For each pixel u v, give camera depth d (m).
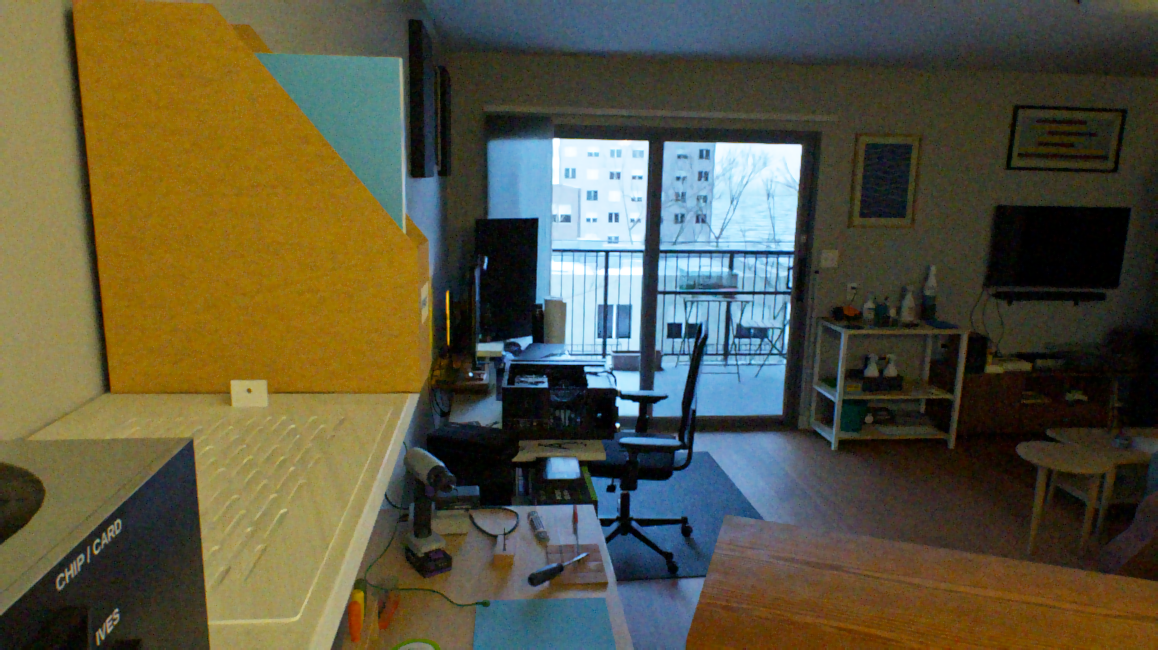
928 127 5.020
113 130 0.574
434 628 1.493
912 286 5.130
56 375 0.557
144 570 0.236
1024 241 5.153
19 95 0.514
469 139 4.744
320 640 0.309
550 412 3.144
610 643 1.454
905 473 4.578
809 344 5.201
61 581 0.190
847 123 4.961
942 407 5.193
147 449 0.263
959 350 4.912
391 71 0.641
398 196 0.658
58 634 0.179
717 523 3.855
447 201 4.804
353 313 0.615
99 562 0.208
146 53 0.565
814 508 4.066
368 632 1.315
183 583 0.266
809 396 5.308
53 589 0.186
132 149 0.577
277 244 0.600
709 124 4.873
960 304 5.286
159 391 0.614
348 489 0.438
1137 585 1.450
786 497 4.198
